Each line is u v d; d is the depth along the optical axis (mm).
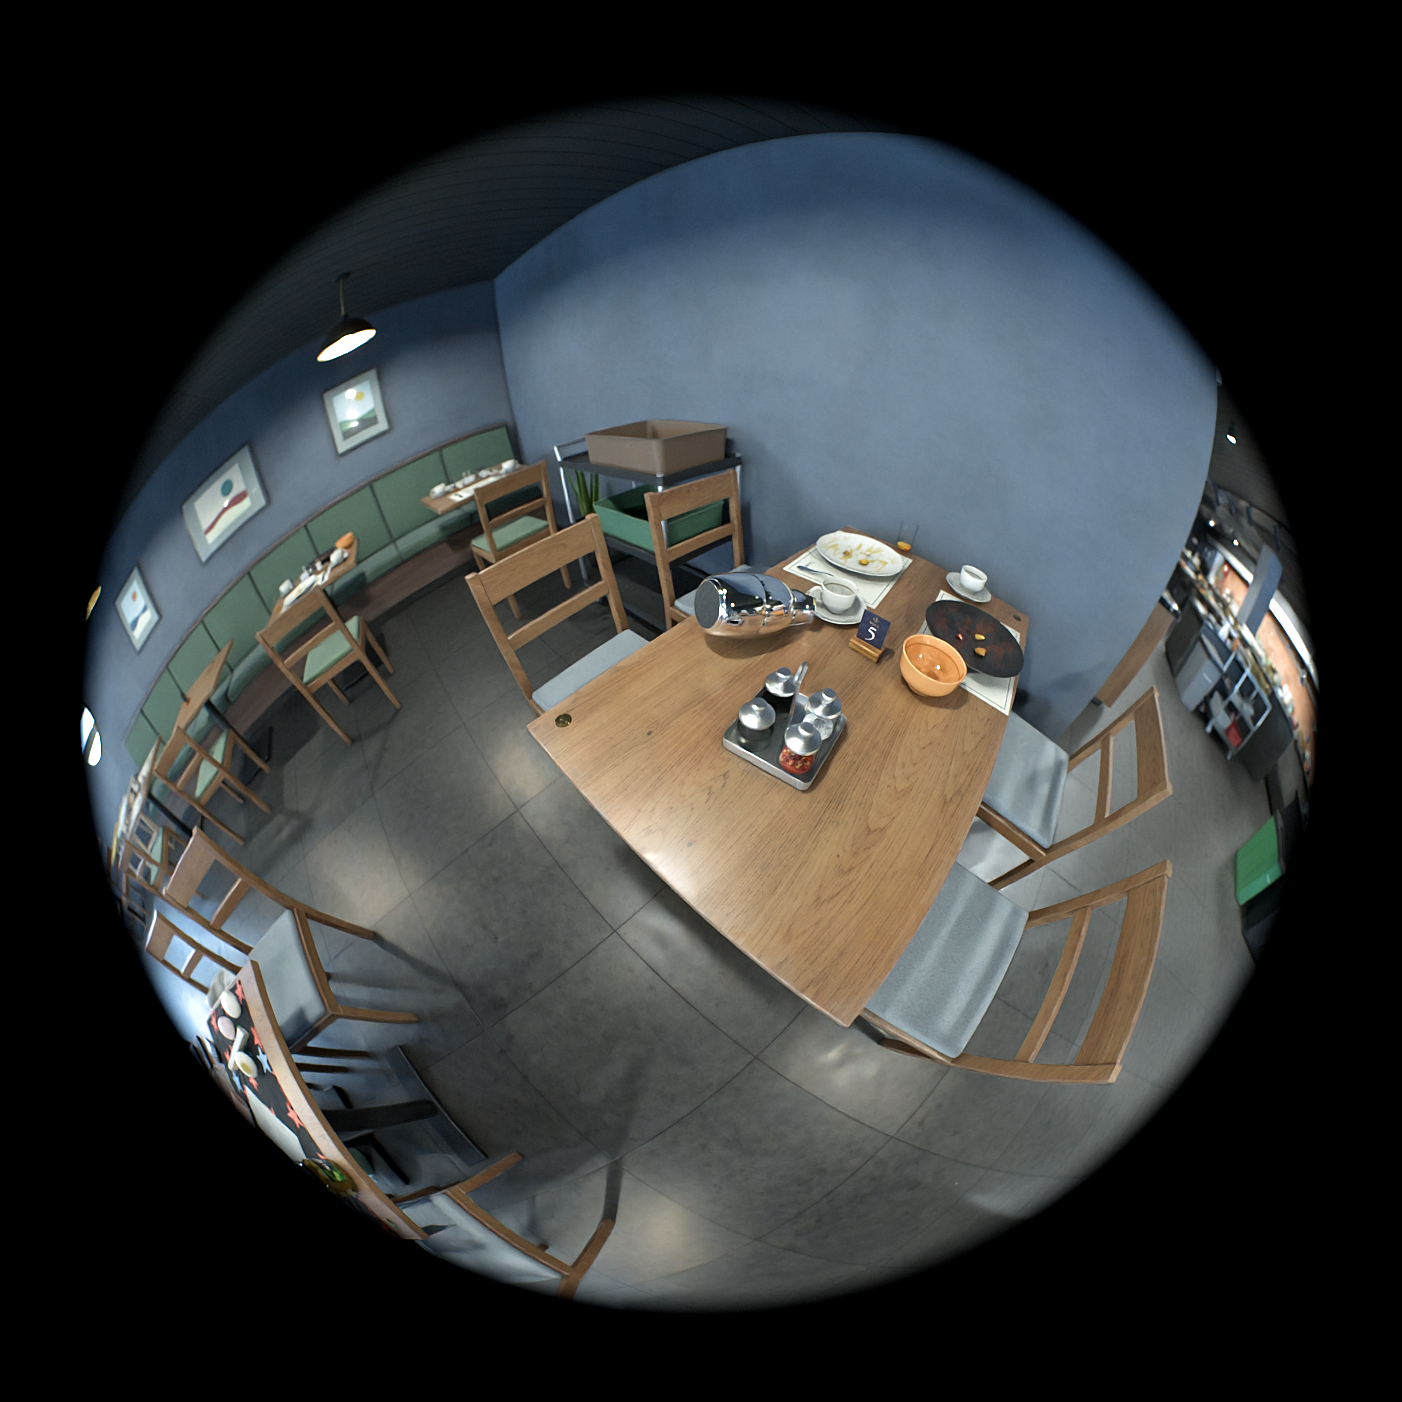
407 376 1534
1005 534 874
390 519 2113
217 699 1194
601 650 1199
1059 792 781
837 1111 610
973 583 875
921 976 555
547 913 1078
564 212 638
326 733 1571
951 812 516
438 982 862
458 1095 581
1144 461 346
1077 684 900
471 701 1698
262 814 1162
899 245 397
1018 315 358
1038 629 946
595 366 1558
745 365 1102
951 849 476
